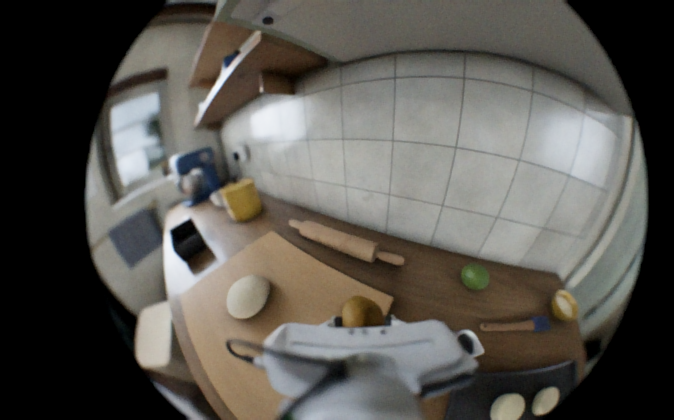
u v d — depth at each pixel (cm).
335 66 31.5
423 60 22.6
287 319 21.4
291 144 50.1
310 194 57.2
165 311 27.7
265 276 29.4
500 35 10.3
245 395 7.5
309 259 35.6
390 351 9.7
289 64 27.6
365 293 27.7
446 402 9.4
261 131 55.7
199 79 48.6
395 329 13.0
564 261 21.4
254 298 21.1
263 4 7.1
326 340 11.1
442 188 33.4
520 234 27.5
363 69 28.5
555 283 21.2
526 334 14.5
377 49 23.2
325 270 32.8
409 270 34.8
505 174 24.9
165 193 56.6
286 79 34.9
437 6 9.2
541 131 17.4
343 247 37.6
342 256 39.4
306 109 40.5
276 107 45.6
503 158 24.0
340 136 39.7
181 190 55.6
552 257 23.6
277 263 33.4
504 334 16.6
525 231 26.5
